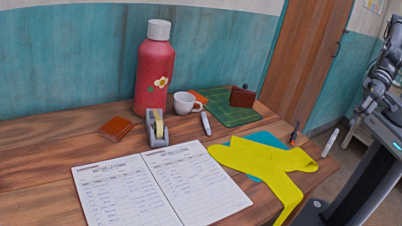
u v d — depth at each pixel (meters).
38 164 0.637
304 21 1.407
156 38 0.802
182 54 1.059
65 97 0.859
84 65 0.841
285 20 1.307
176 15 0.942
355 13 1.747
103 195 0.601
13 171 0.587
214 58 1.173
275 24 1.282
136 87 0.901
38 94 0.789
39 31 0.686
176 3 0.913
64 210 0.542
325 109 2.348
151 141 0.793
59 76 0.806
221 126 0.986
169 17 0.930
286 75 1.596
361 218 1.037
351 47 2.004
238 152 0.857
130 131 0.854
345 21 1.712
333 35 1.699
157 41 0.810
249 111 1.124
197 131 0.929
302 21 1.396
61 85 0.827
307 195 0.974
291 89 1.729
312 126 2.368
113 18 0.811
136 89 0.903
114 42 0.862
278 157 0.871
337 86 2.240
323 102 2.222
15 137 0.696
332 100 2.343
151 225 0.559
